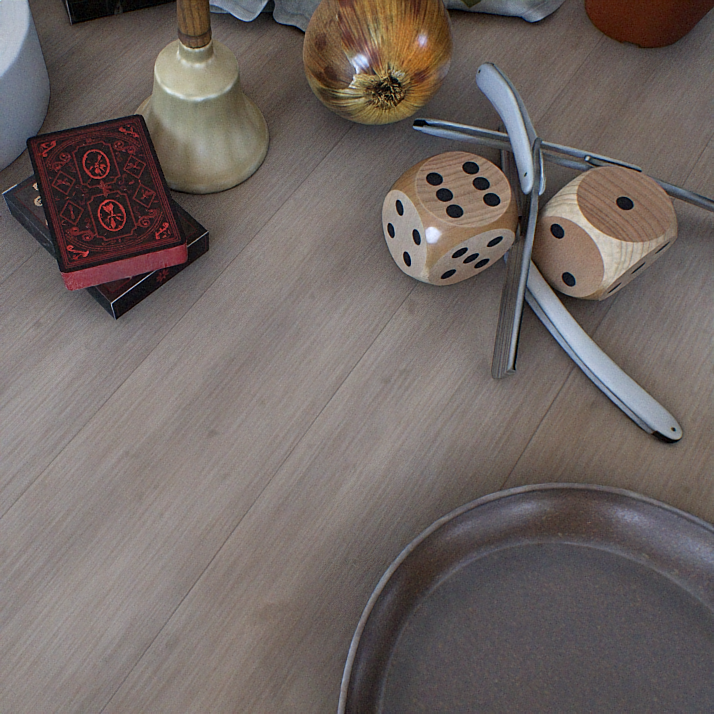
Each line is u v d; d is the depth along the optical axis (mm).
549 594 310
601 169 357
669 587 313
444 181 352
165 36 462
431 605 307
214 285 381
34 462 336
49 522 324
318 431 346
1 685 295
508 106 392
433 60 376
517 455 343
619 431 350
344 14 374
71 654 300
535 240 375
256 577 316
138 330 368
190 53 361
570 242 355
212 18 470
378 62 371
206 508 328
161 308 374
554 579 313
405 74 375
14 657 299
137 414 348
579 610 308
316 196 409
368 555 321
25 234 392
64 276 346
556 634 303
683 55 465
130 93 440
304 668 300
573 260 360
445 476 338
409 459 341
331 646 304
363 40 369
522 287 350
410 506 331
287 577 316
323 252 392
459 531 307
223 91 372
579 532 318
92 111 433
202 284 381
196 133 387
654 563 315
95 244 351
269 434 345
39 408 348
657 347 371
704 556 307
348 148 425
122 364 359
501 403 355
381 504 331
